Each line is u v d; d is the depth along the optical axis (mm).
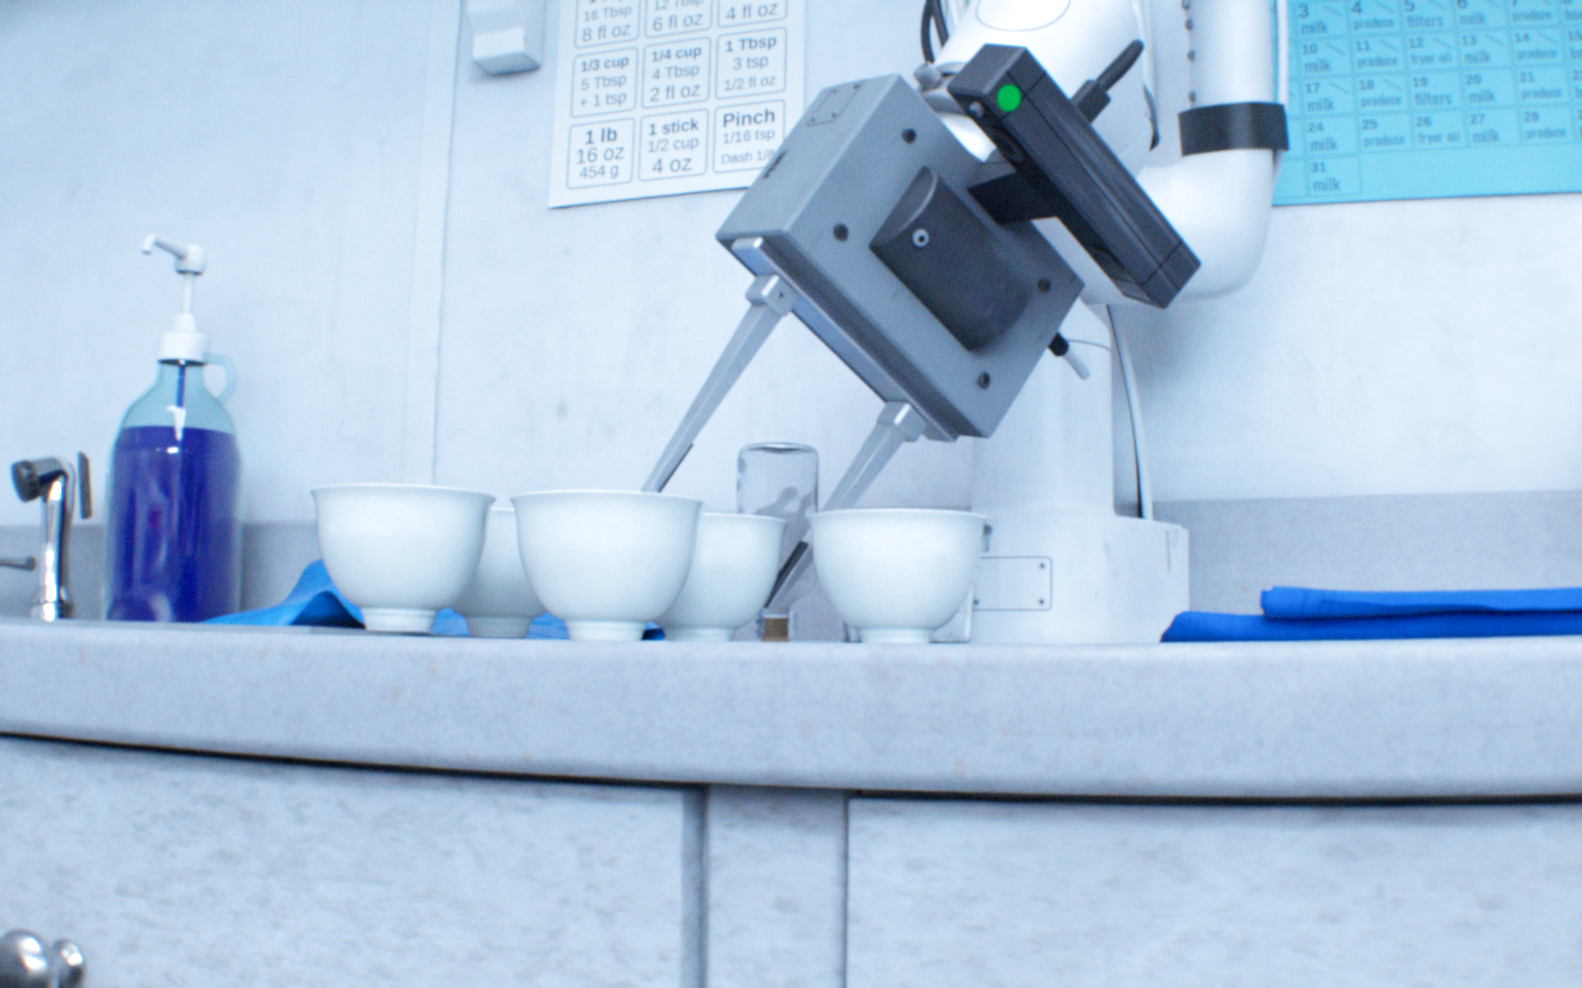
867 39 1107
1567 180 929
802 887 432
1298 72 998
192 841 490
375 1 1262
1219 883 383
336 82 1265
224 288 1279
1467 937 360
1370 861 371
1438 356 951
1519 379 931
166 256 1307
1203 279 855
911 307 618
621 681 419
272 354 1252
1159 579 847
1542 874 356
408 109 1235
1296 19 1002
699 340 1123
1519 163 941
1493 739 344
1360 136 980
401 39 1247
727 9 1146
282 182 1271
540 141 1189
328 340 1234
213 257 1288
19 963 474
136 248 1321
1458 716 347
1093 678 378
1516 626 422
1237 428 989
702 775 410
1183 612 470
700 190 1133
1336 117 987
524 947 445
